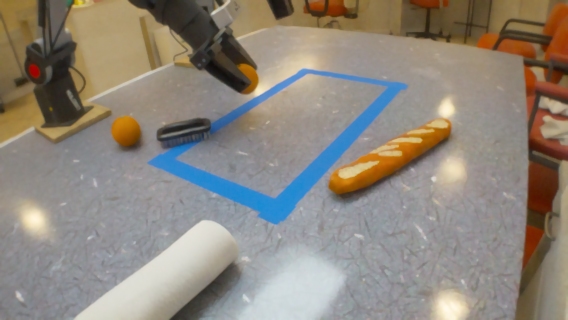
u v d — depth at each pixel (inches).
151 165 18.62
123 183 17.29
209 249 10.92
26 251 13.09
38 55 19.70
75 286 11.54
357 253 12.45
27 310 10.44
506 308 9.64
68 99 23.11
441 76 27.70
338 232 13.44
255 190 16.12
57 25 20.20
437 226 13.22
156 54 112.92
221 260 11.14
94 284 11.65
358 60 32.30
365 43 37.79
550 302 14.13
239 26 132.38
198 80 30.44
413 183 15.72
